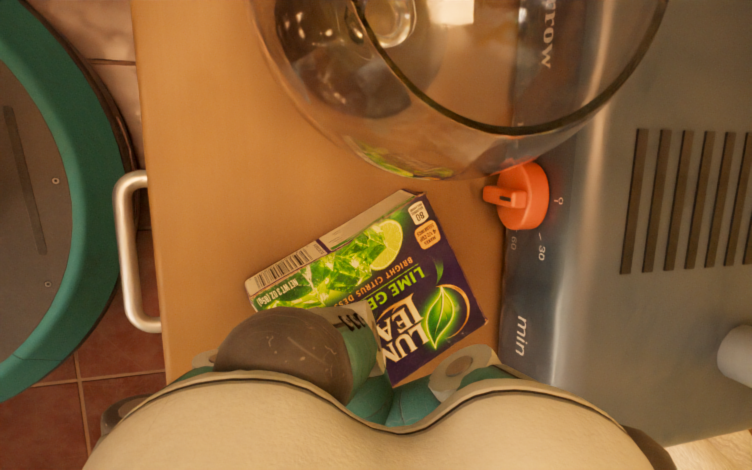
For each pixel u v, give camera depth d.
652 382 0.265
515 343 0.277
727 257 0.260
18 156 0.623
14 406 0.924
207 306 0.247
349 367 0.082
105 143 0.694
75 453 0.976
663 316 0.257
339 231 0.250
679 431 0.280
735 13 0.229
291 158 0.244
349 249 0.232
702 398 0.280
